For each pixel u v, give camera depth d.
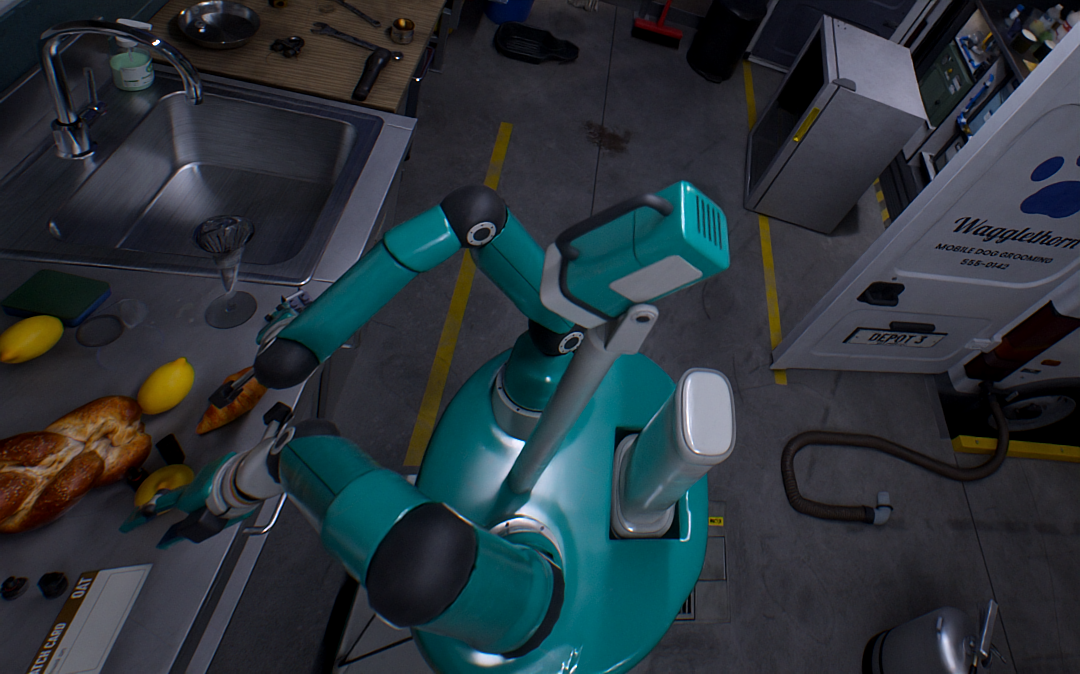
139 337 1.140
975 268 2.272
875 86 2.722
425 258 0.913
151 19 1.586
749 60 3.939
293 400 1.157
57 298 1.112
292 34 1.715
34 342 1.046
